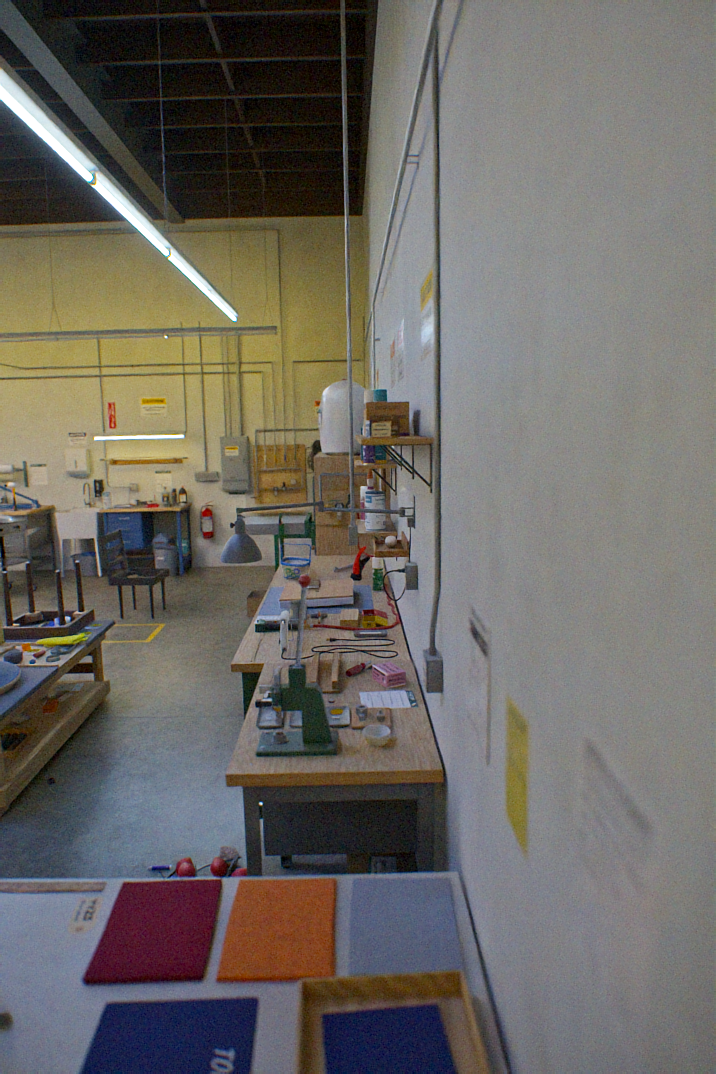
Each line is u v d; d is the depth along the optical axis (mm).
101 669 4671
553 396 848
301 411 9058
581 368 743
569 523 797
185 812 3292
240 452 9014
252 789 1919
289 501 9217
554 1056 877
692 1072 508
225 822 3203
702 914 497
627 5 587
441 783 2010
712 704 483
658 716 571
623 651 644
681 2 493
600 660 705
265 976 1317
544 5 827
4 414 9006
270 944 1402
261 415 9058
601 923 705
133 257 8732
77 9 4678
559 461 830
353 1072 1098
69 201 8568
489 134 1166
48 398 8984
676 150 513
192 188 8302
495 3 1086
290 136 7095
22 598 7698
